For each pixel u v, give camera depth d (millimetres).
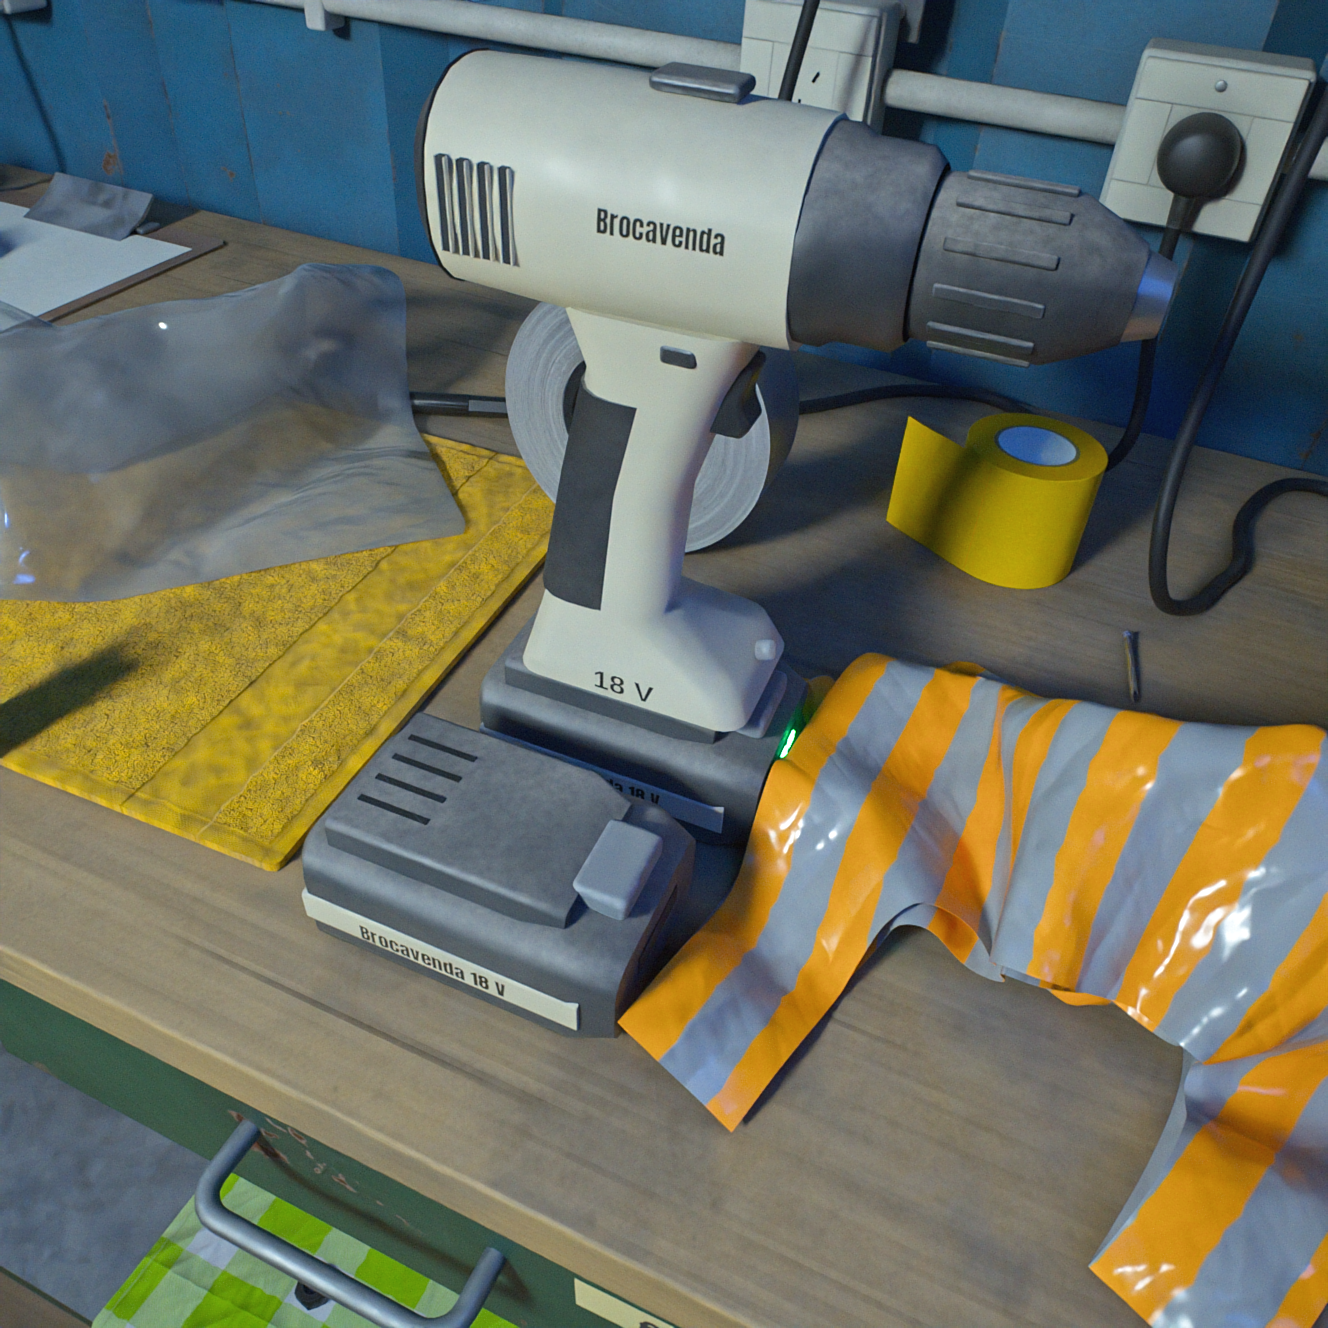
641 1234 317
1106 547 606
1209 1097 355
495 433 666
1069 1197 331
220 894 398
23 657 483
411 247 880
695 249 290
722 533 549
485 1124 339
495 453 638
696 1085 342
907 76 637
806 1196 327
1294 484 660
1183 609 548
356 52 796
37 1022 513
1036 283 271
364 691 478
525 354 536
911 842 391
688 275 295
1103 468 543
